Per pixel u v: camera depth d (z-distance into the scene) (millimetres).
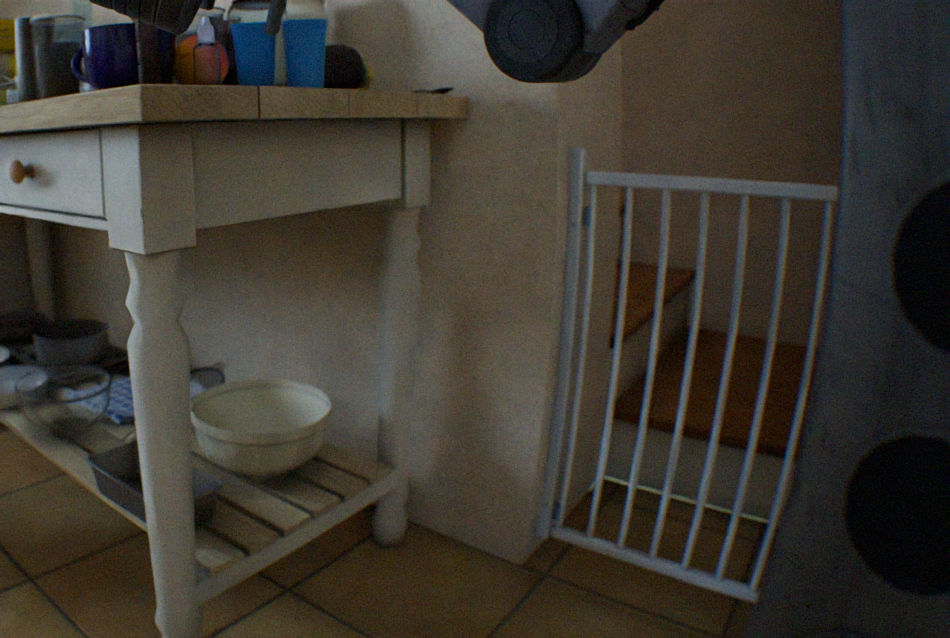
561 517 1143
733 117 1722
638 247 2009
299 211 965
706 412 1304
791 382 1389
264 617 1077
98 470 1103
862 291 181
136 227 791
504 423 1164
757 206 1702
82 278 2278
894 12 159
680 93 1836
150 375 830
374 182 1076
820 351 198
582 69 579
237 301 1685
